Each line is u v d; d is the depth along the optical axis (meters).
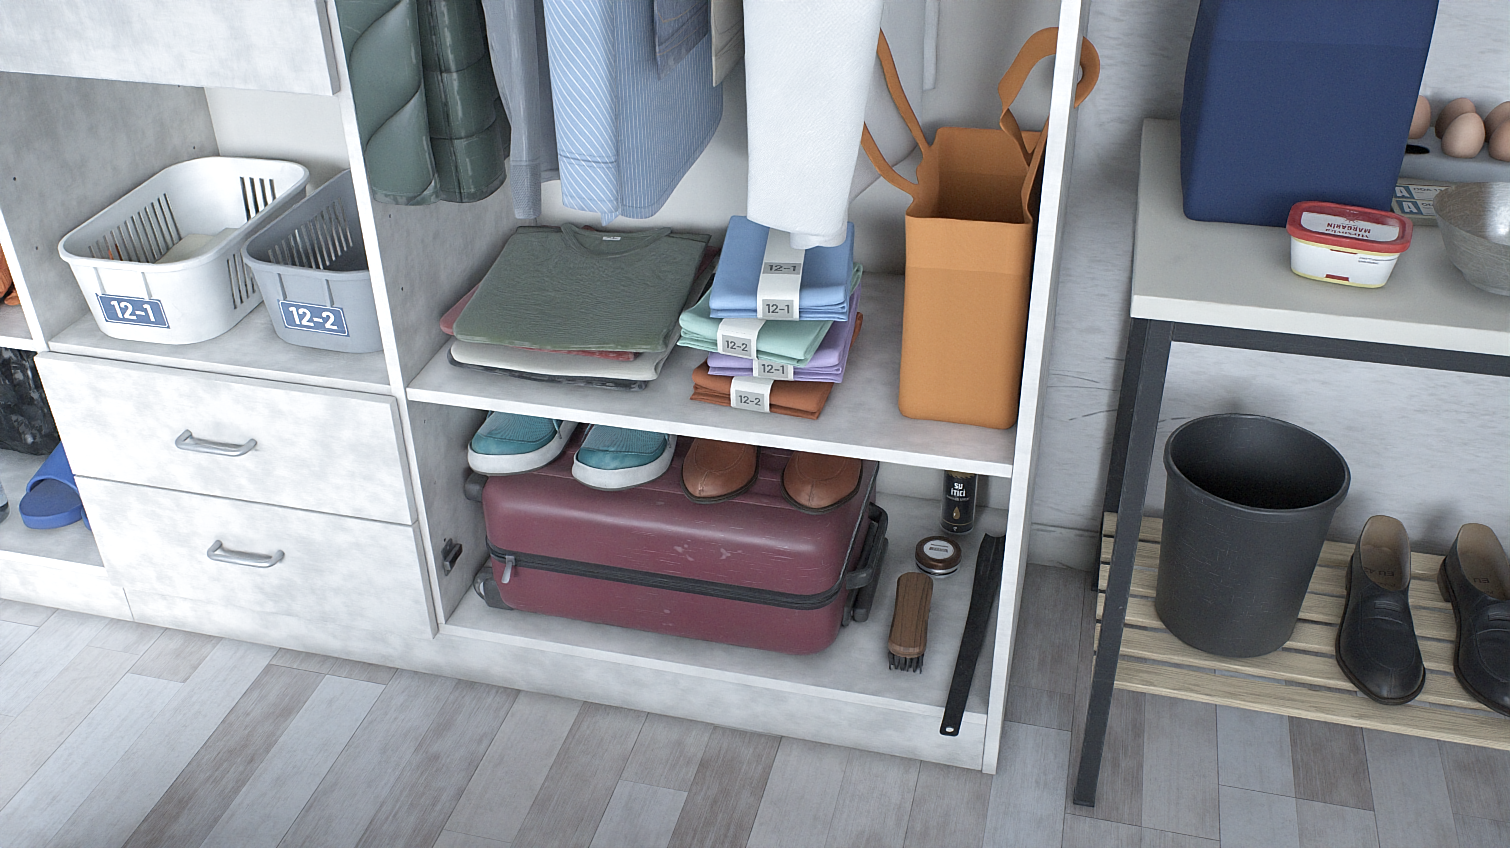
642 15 1.518
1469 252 1.336
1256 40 1.398
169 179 2.017
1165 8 1.717
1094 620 2.081
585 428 1.955
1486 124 1.622
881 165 1.583
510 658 1.944
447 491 1.891
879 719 1.830
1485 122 1.625
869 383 1.726
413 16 1.425
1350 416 1.943
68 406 1.865
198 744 1.893
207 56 1.523
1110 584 1.588
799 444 1.629
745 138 1.923
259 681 1.996
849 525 1.847
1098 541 2.089
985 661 1.858
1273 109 1.433
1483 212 1.422
